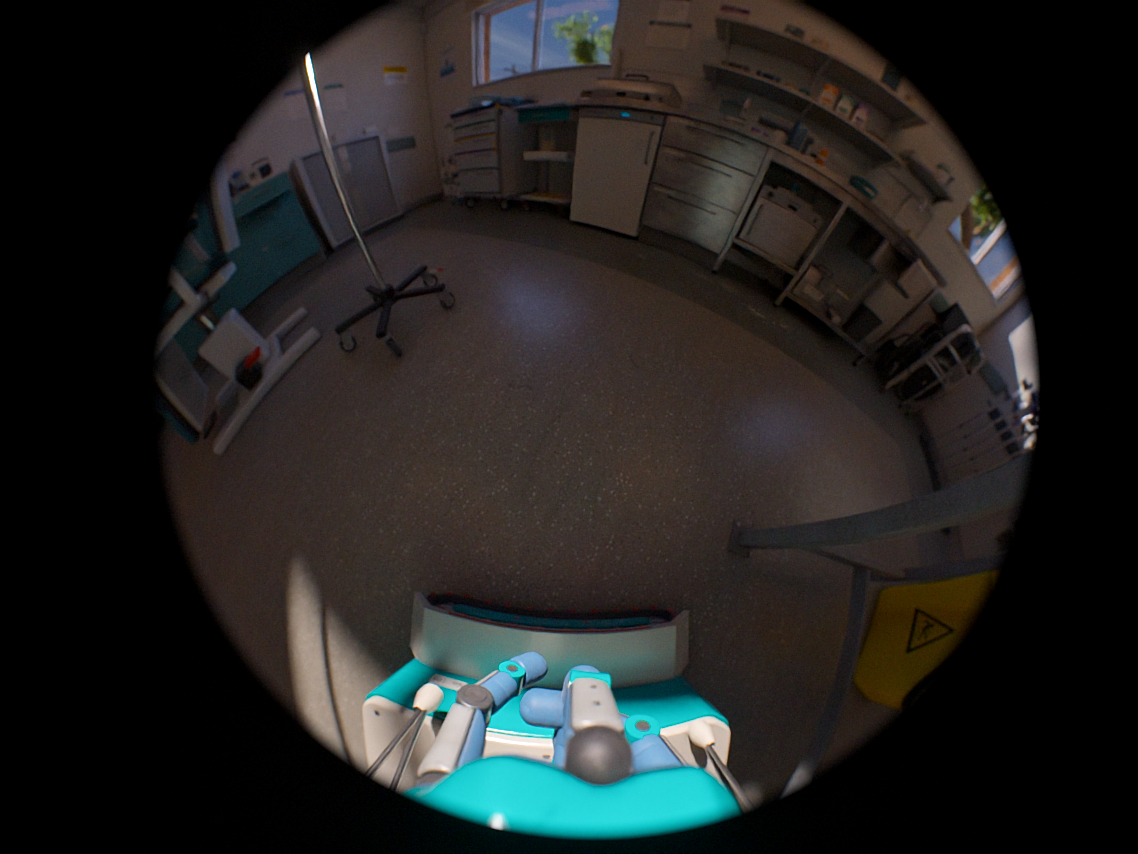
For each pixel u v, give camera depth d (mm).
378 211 1300
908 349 905
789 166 573
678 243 1275
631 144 854
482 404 542
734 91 559
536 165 1528
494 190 1411
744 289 1238
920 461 662
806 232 783
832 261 1047
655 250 1320
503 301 788
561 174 1545
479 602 291
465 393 551
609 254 1155
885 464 604
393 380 535
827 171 469
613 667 188
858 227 752
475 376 585
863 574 219
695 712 102
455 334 665
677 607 335
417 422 482
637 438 550
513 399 563
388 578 273
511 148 1167
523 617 272
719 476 515
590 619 305
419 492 394
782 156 555
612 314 816
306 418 397
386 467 403
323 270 928
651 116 680
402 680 95
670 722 94
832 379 879
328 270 923
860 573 227
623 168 991
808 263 872
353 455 393
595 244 1227
